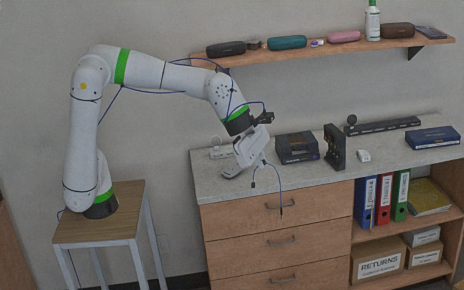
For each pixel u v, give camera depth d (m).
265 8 2.031
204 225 1.949
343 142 1.911
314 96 2.239
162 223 2.416
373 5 1.946
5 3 1.848
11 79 1.993
